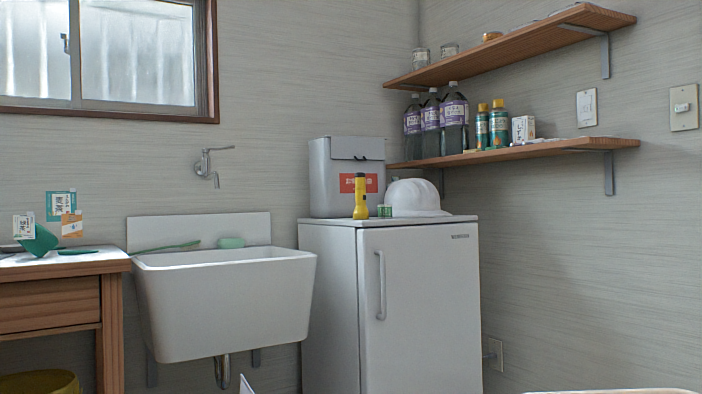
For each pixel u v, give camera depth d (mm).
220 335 1427
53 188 1624
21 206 1580
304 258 1535
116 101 1815
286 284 1513
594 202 1594
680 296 1375
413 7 2350
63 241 1635
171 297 1350
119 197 1719
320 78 2104
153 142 1776
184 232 1803
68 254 1331
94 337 1674
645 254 1456
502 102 1804
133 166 1742
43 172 1611
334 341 1730
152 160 1773
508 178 1903
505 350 1936
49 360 1610
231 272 1425
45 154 1614
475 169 2057
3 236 1556
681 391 1064
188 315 1377
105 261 1192
